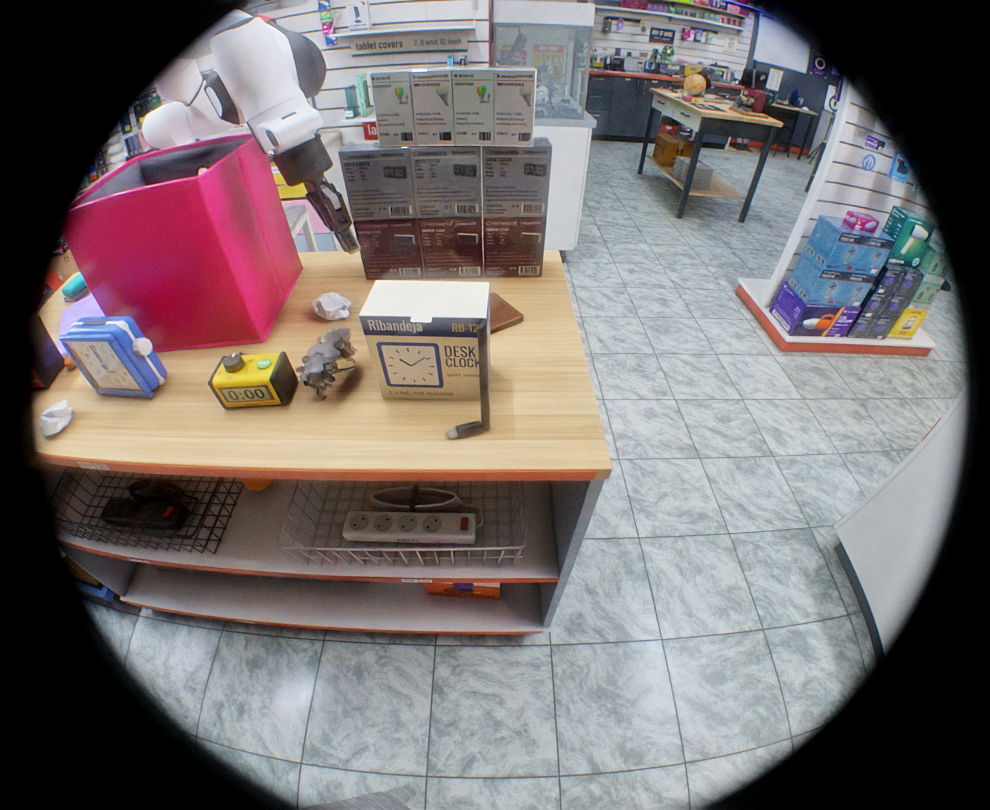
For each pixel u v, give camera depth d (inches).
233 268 22.55
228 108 19.22
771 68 196.34
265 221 26.77
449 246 30.35
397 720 38.90
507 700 40.57
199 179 18.78
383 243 29.93
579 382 23.73
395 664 42.93
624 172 173.01
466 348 19.93
